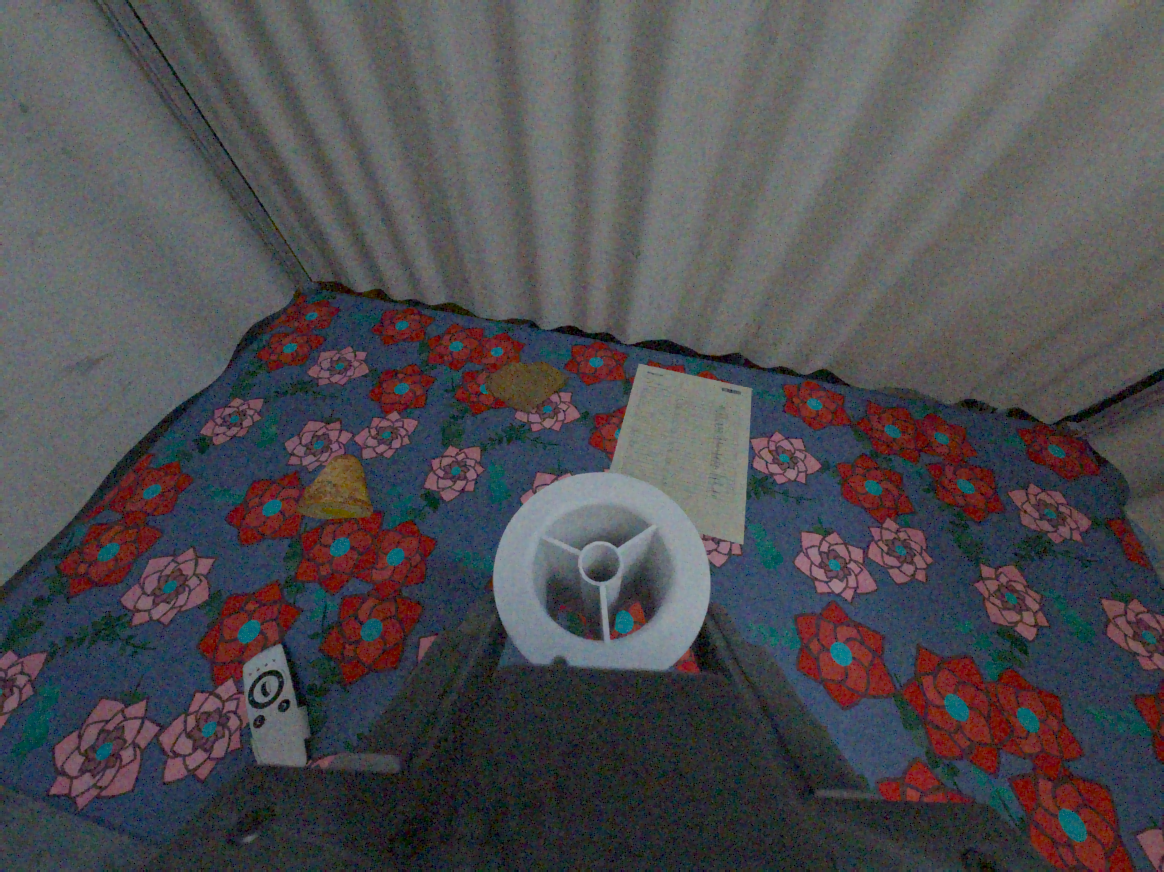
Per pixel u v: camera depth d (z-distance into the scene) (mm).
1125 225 428
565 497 151
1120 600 505
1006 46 347
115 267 520
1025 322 541
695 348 731
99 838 851
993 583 514
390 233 676
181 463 585
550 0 391
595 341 744
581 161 513
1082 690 449
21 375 471
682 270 621
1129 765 412
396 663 452
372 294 1260
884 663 462
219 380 674
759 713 85
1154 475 572
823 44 370
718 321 663
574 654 117
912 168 435
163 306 583
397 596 491
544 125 479
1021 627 485
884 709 437
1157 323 512
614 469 595
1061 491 591
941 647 472
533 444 617
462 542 530
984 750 418
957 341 599
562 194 555
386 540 529
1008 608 498
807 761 73
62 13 432
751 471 599
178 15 483
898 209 471
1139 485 585
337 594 491
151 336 575
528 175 527
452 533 536
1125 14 321
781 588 506
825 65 382
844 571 519
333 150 568
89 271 496
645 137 464
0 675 435
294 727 402
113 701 425
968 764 411
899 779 404
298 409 644
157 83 513
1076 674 458
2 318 448
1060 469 612
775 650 467
